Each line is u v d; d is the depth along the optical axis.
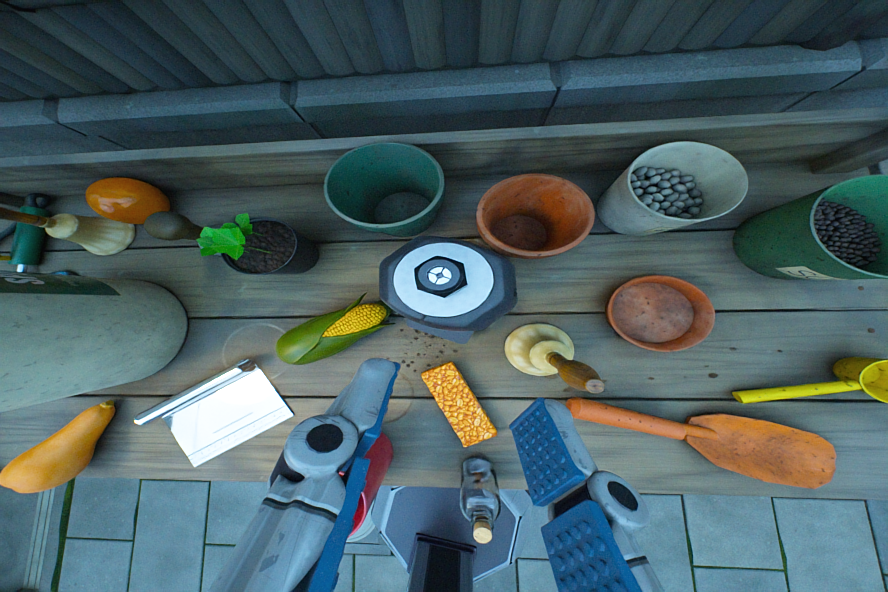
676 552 1.029
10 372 0.243
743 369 0.341
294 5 0.332
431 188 0.352
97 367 0.304
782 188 0.370
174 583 1.134
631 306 0.356
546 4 0.334
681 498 1.058
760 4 0.340
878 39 0.391
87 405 0.392
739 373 0.341
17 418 0.397
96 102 0.469
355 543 1.110
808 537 1.009
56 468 0.332
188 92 0.459
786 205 0.313
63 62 0.403
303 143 0.328
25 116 0.477
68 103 0.473
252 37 0.369
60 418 0.392
